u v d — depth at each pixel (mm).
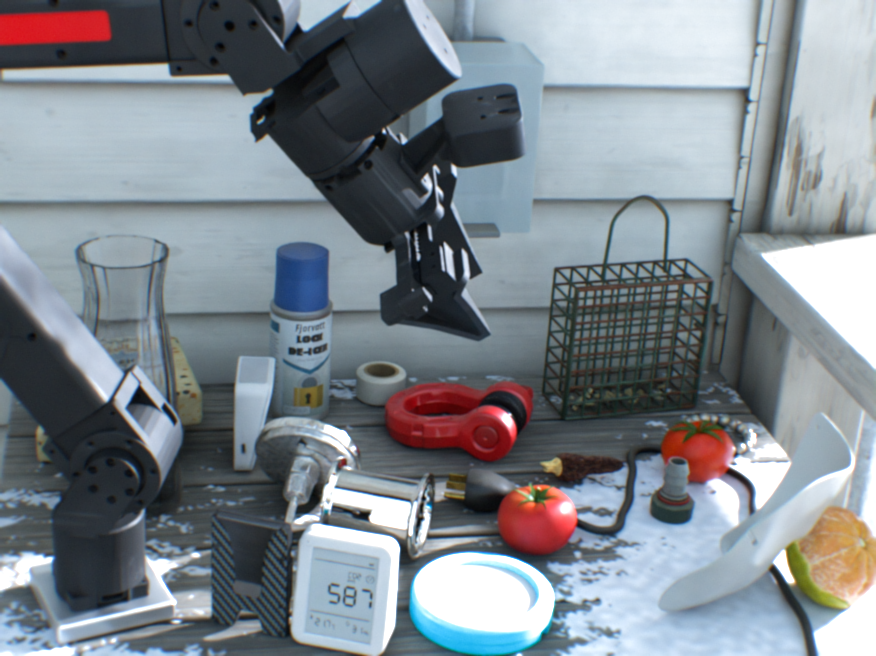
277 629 1036
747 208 1427
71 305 1345
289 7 881
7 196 1293
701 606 1104
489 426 1267
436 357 1436
